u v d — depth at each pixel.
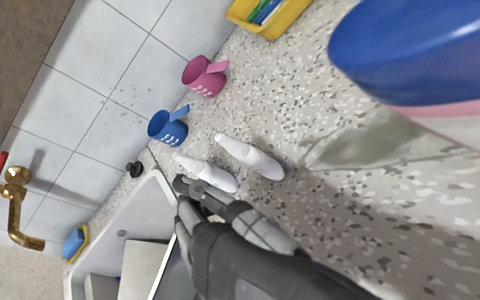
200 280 0.209
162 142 0.659
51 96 0.592
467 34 0.140
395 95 0.172
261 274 0.168
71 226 0.818
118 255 0.786
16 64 0.550
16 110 0.601
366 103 0.347
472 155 0.289
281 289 0.157
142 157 0.706
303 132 0.392
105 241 0.742
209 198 0.221
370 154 0.324
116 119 0.652
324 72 0.399
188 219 0.227
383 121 0.329
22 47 0.535
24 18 0.509
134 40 0.562
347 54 0.163
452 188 0.286
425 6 0.151
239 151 0.363
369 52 0.156
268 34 0.476
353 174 0.328
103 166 0.721
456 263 0.273
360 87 0.178
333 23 0.419
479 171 0.284
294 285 0.154
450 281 0.272
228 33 0.592
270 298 0.160
